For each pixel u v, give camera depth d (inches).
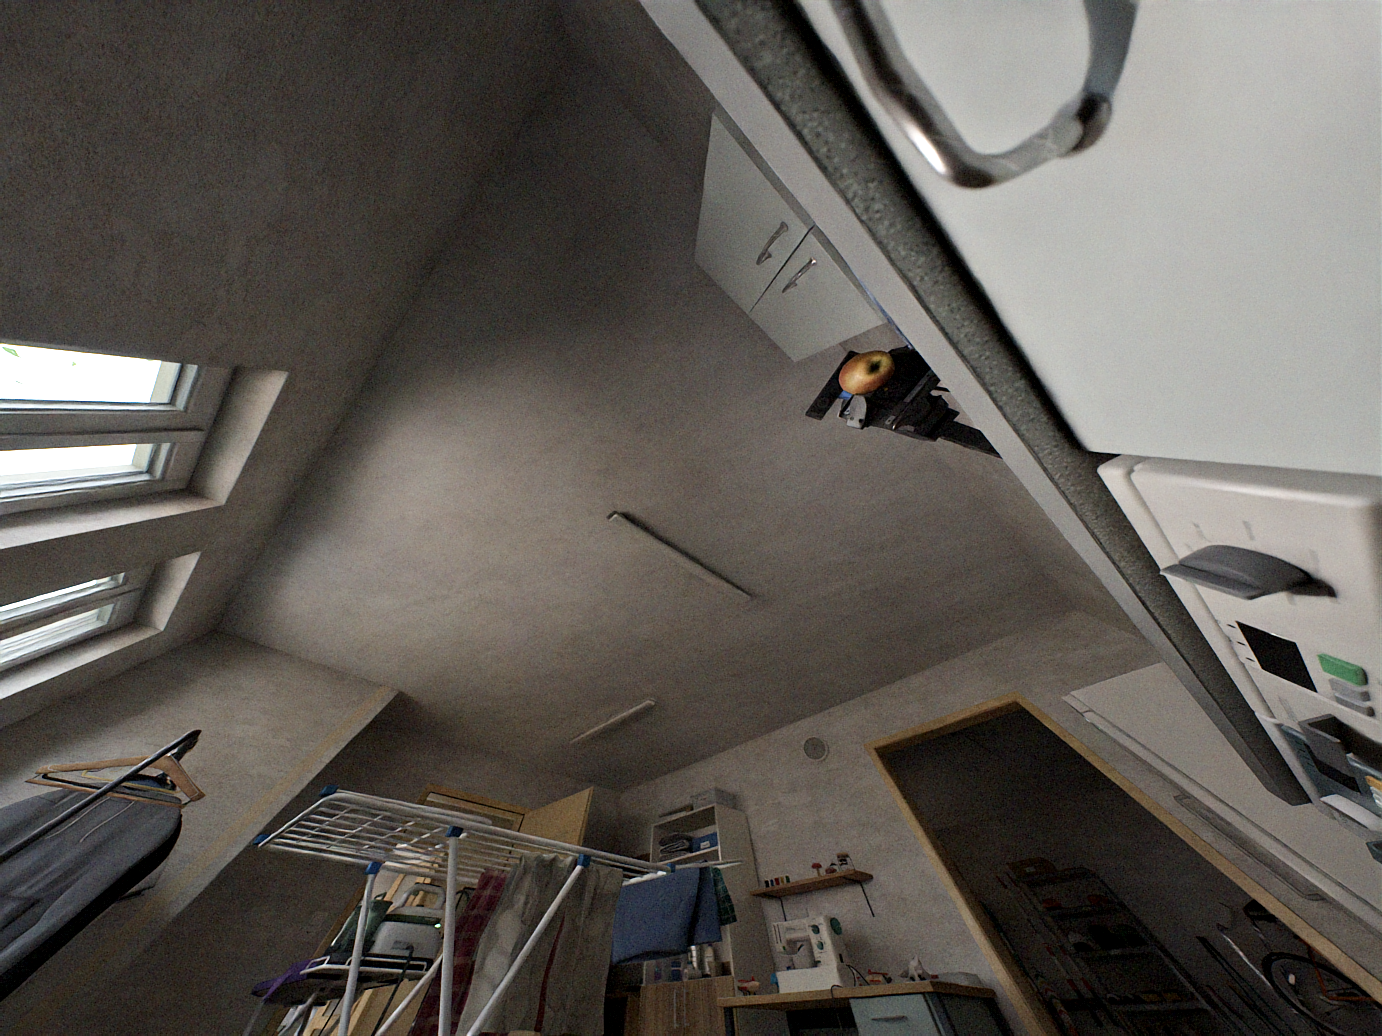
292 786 87.36
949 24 5.09
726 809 114.45
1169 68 4.20
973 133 5.97
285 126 31.68
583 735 132.27
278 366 49.93
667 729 134.59
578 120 47.05
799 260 28.89
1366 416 5.66
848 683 118.58
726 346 62.12
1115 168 5.20
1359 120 3.70
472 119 42.34
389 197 42.66
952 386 10.69
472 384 65.39
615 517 78.60
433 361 63.20
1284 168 4.25
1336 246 4.47
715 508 80.46
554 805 127.36
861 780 103.14
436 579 91.90
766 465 74.67
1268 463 7.33
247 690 95.98
